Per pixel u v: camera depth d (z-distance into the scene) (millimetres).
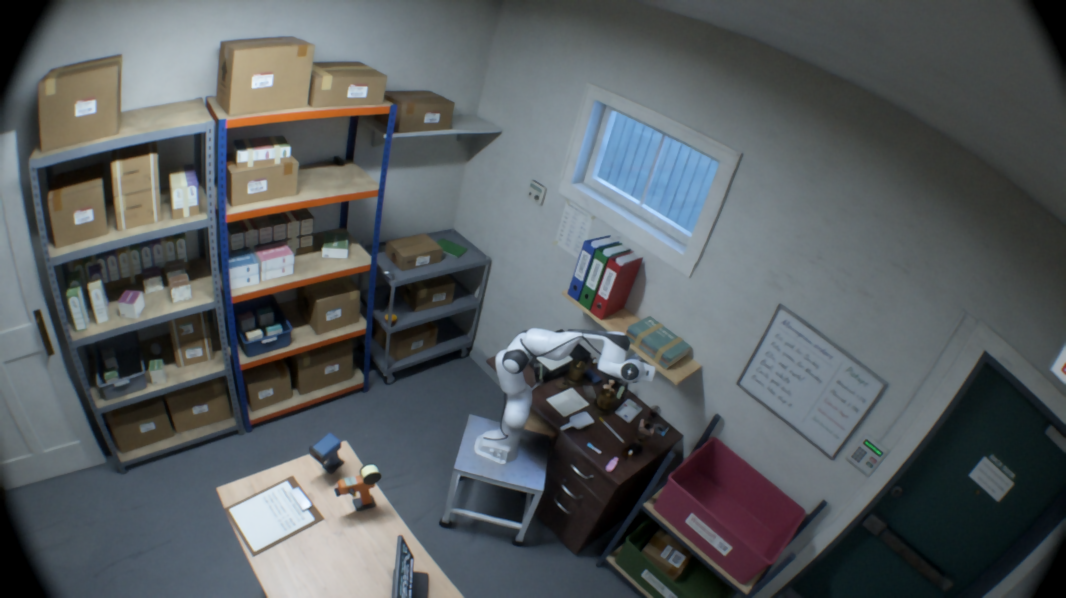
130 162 1617
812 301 2056
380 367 3409
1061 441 1235
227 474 2502
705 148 2253
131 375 2156
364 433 3104
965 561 1652
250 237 2452
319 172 2631
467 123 3123
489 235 3530
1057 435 1254
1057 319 1196
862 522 2078
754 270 2237
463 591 2400
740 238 2254
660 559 2569
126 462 2163
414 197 3397
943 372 1639
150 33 1615
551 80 2832
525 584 2525
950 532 1730
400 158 3139
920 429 1730
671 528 2259
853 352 1950
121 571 1705
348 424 3123
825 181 1894
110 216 1780
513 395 2388
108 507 1951
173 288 2075
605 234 2821
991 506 1556
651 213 2688
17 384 1528
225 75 1829
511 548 2703
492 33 3040
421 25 2675
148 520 2030
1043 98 262
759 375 2308
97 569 1627
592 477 2473
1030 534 1339
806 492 2219
